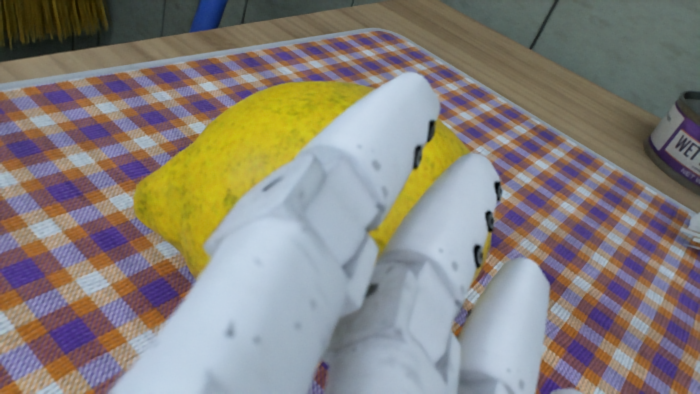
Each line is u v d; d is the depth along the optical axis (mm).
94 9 886
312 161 63
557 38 509
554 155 324
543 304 96
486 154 298
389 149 74
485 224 91
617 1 471
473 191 91
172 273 172
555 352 196
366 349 63
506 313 89
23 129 202
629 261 258
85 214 180
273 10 695
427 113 86
